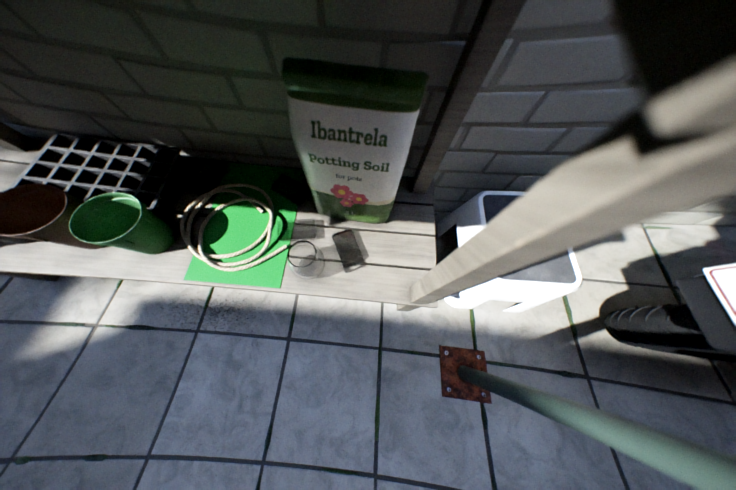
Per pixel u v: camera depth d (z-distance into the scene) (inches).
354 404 25.77
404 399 25.97
